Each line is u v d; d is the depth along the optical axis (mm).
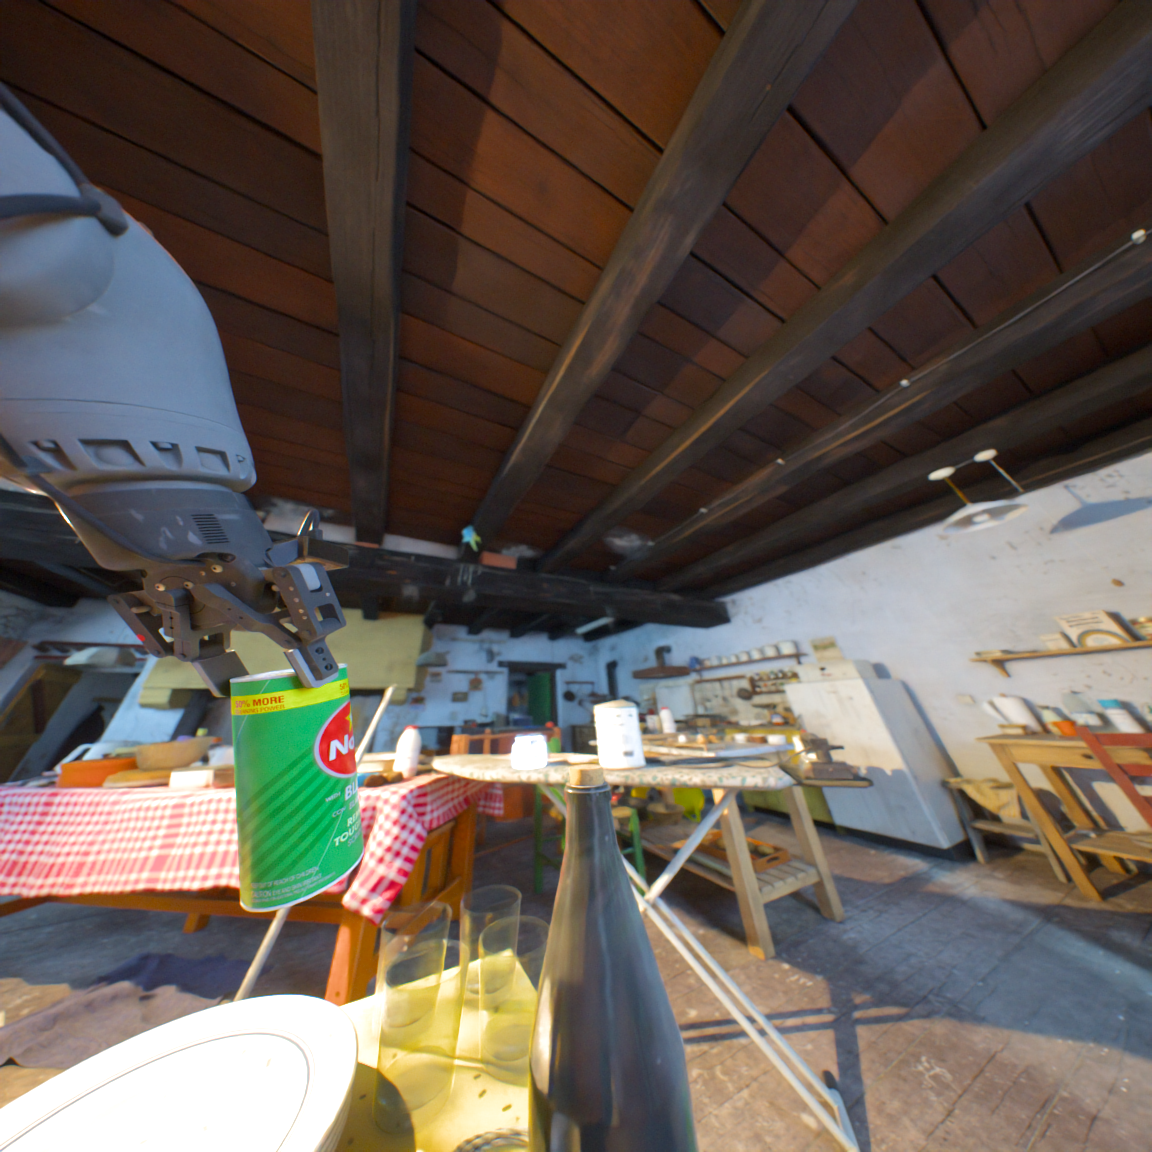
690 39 741
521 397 1566
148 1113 242
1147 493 1860
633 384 1516
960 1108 736
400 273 1096
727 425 1573
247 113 813
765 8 639
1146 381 1421
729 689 3824
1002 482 2150
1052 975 1079
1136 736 1310
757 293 1203
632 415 1682
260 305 1195
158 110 802
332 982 949
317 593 210
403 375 1442
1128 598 1846
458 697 4935
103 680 4590
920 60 772
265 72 761
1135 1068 803
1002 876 1685
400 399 1556
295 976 1182
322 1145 214
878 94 814
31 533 1768
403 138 809
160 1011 1043
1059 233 1069
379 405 1420
